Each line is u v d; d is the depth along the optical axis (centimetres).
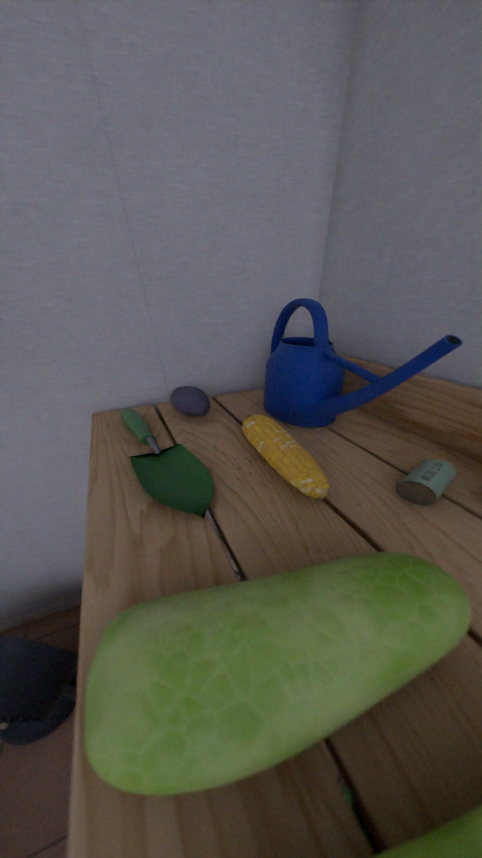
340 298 48.3
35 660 53.0
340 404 34.6
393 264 38.1
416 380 37.2
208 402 45.5
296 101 35.7
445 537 23.5
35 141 30.2
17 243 34.3
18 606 75.8
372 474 31.6
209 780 10.6
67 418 49.6
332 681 12.0
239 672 12.1
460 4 25.3
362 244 41.4
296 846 10.7
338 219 43.9
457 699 14.3
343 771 12.8
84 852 10.6
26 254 35.2
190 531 24.7
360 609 13.8
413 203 33.7
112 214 35.8
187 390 44.9
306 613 13.7
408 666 12.6
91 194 34.1
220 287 45.7
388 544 23.0
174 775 10.6
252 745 11.0
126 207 35.9
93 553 22.9
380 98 33.4
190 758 10.8
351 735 13.3
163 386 52.6
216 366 54.0
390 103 32.7
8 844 48.1
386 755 12.7
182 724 11.3
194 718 11.3
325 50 33.9
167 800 11.7
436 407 35.8
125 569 21.5
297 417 41.8
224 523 25.5
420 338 37.9
